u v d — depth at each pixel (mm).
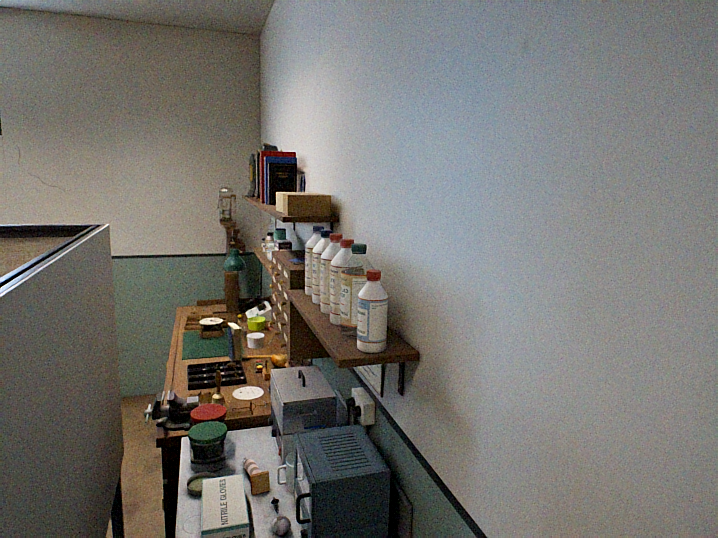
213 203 3969
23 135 3498
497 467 868
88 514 1240
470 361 945
